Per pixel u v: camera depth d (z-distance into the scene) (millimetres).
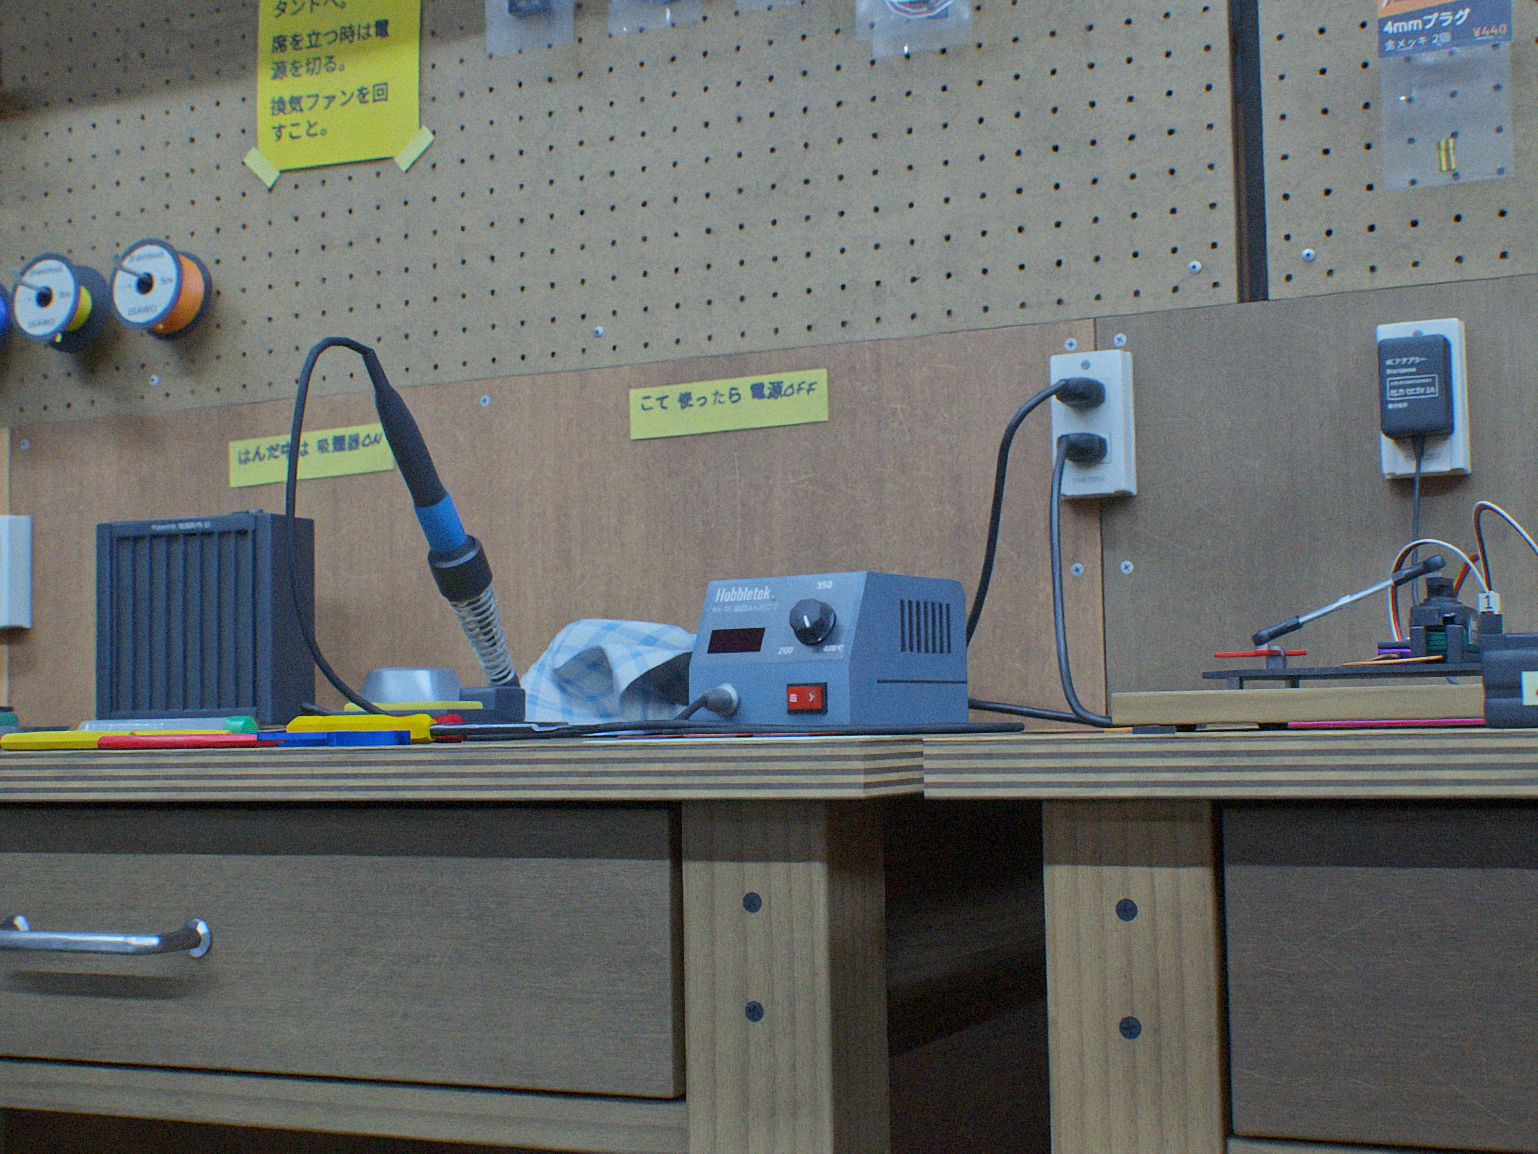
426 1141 1534
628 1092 809
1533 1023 674
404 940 856
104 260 1707
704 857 802
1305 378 1297
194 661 1466
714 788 763
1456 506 1256
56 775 893
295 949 878
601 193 1515
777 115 1459
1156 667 1326
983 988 1002
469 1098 846
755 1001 790
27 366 1735
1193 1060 720
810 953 782
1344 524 1282
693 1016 800
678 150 1490
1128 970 731
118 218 1703
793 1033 783
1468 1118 681
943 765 727
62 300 1652
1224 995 729
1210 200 1328
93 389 1704
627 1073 810
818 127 1445
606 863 819
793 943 785
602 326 1508
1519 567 1239
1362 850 699
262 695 1440
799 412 1438
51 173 1736
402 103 1588
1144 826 732
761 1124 786
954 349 1395
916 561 1398
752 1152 787
